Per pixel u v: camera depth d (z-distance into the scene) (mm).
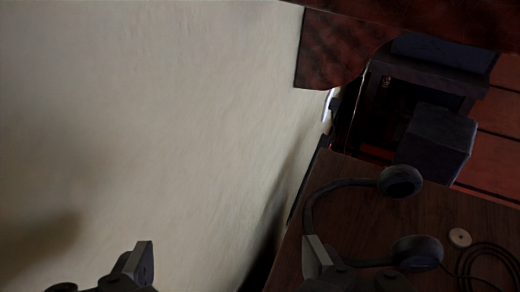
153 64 228
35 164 166
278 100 568
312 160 1308
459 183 1628
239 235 600
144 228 283
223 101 356
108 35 184
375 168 823
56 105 167
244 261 711
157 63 232
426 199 776
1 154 148
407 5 287
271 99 526
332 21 535
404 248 632
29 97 153
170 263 355
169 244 338
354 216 745
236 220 550
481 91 1324
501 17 269
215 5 281
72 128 181
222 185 434
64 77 166
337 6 307
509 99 1980
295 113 739
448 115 1353
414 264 640
